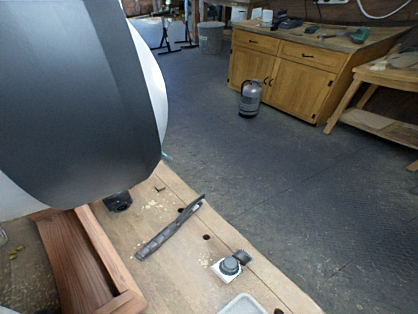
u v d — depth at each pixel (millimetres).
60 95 52
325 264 1374
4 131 50
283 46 2096
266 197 1751
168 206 735
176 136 2357
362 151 2107
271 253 1431
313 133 2327
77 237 646
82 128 57
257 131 2381
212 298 539
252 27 2248
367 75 1762
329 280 1313
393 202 1690
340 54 1777
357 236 1500
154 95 76
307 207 1675
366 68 1751
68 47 51
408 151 2089
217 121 2541
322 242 1475
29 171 57
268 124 2468
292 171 1945
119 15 64
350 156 2062
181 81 3326
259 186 1832
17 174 57
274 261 1394
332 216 1613
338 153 2096
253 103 2389
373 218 1595
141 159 73
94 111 56
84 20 53
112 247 600
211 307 527
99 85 55
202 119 2579
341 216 1611
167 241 648
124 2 6167
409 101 2030
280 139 2271
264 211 1659
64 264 591
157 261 607
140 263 604
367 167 1955
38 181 60
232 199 1744
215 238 651
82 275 570
